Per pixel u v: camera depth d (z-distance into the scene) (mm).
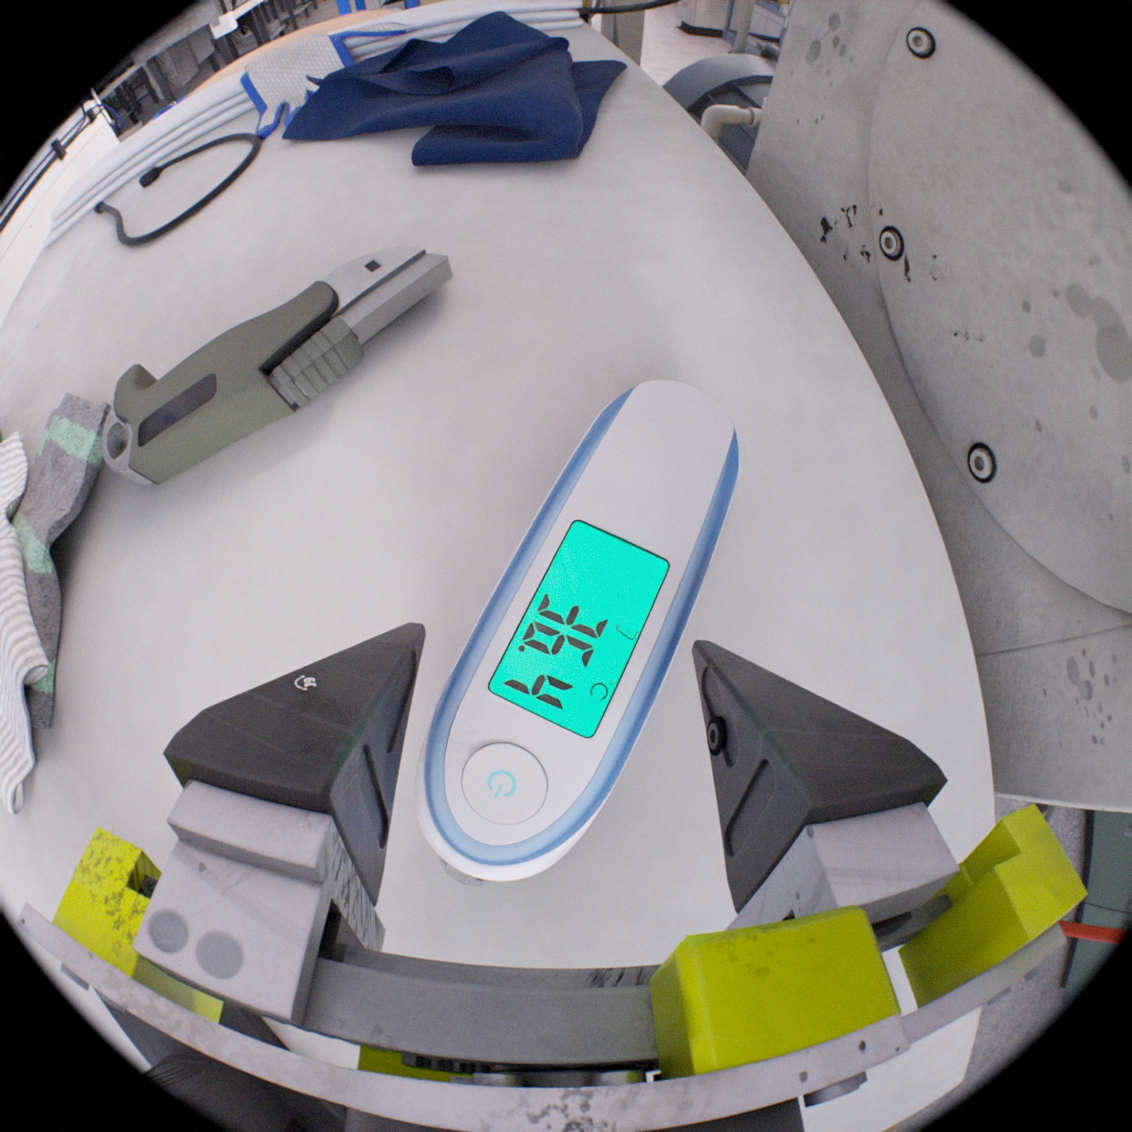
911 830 54
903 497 155
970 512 182
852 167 173
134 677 138
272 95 234
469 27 233
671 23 1693
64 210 212
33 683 123
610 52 250
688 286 177
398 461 158
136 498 156
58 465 152
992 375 142
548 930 122
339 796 55
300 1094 87
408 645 97
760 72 534
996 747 174
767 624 145
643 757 136
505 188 194
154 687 138
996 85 64
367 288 154
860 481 157
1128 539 91
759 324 173
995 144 85
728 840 81
